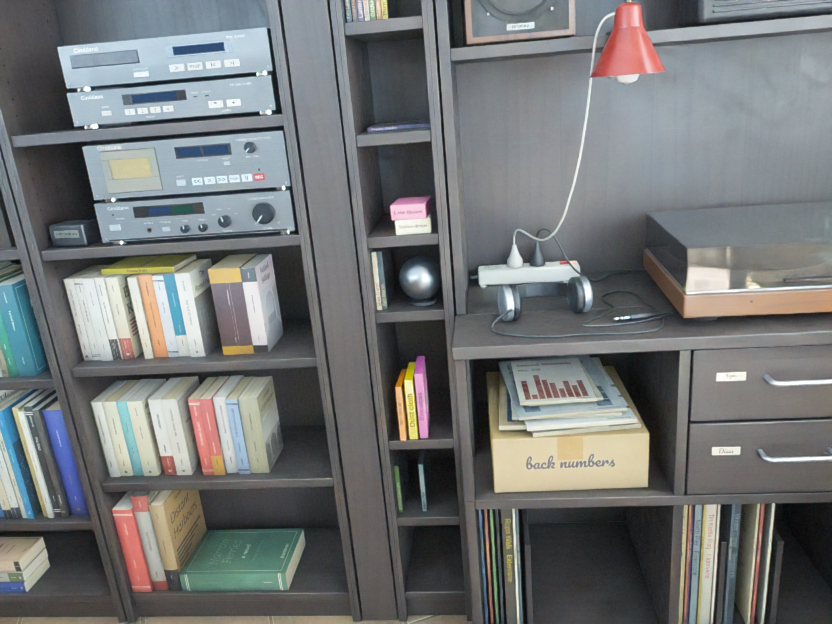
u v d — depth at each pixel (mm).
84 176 1614
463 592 1636
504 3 1235
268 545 1784
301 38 1260
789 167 1517
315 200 1355
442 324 1701
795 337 1175
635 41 1110
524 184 1576
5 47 1367
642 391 1545
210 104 1315
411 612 1682
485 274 1576
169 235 1410
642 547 1633
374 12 1259
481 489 1383
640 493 1327
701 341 1191
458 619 1661
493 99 1522
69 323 1529
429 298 1456
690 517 1380
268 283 1544
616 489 1346
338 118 1301
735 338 1184
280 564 1708
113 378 1694
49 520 1679
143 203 1392
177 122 1347
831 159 1505
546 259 1628
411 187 1598
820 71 1450
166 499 1661
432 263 1426
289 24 1254
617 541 1765
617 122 1516
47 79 1495
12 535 2007
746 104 1483
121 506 1665
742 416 1244
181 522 1730
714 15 1231
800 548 1685
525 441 1325
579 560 1708
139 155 1360
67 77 1324
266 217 1361
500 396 1466
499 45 1240
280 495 1902
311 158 1329
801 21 1188
